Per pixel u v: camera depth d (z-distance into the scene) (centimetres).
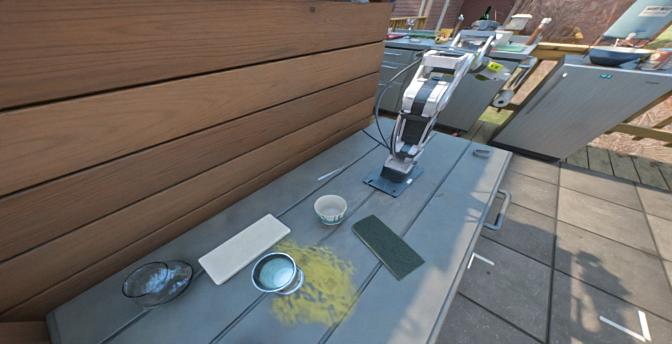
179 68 38.4
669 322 82.3
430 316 38.3
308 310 39.0
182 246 49.3
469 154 80.3
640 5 109.8
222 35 40.4
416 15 579.4
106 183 40.4
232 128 54.2
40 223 36.6
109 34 30.0
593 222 120.1
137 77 34.9
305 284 42.7
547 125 146.0
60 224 38.8
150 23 32.4
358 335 36.1
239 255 46.1
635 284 93.3
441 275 44.2
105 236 46.2
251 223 54.5
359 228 52.6
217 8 37.4
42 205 35.4
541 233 114.1
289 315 38.4
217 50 41.3
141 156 42.2
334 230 53.5
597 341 77.4
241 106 52.4
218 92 46.2
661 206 129.9
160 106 39.7
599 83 118.1
